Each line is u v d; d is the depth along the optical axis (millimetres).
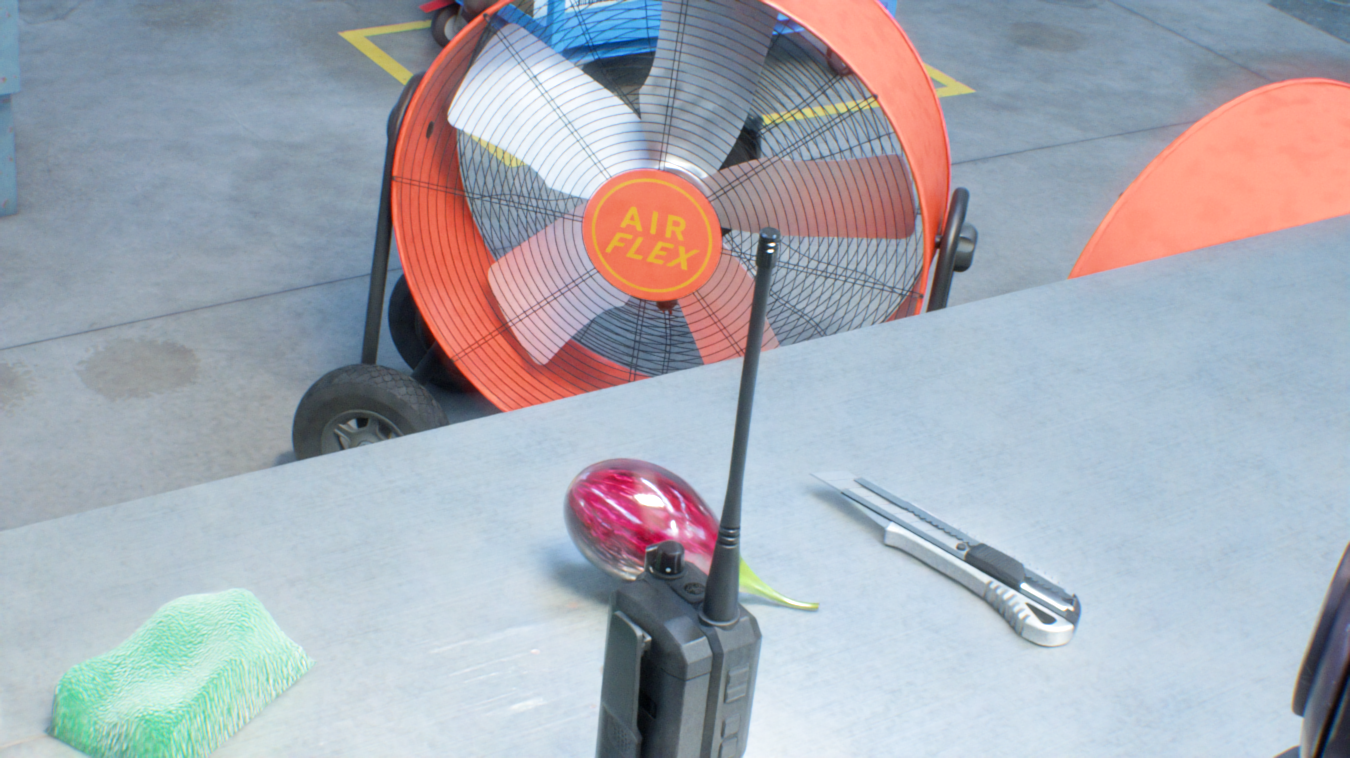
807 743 877
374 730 861
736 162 2484
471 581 963
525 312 2462
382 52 4018
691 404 1126
